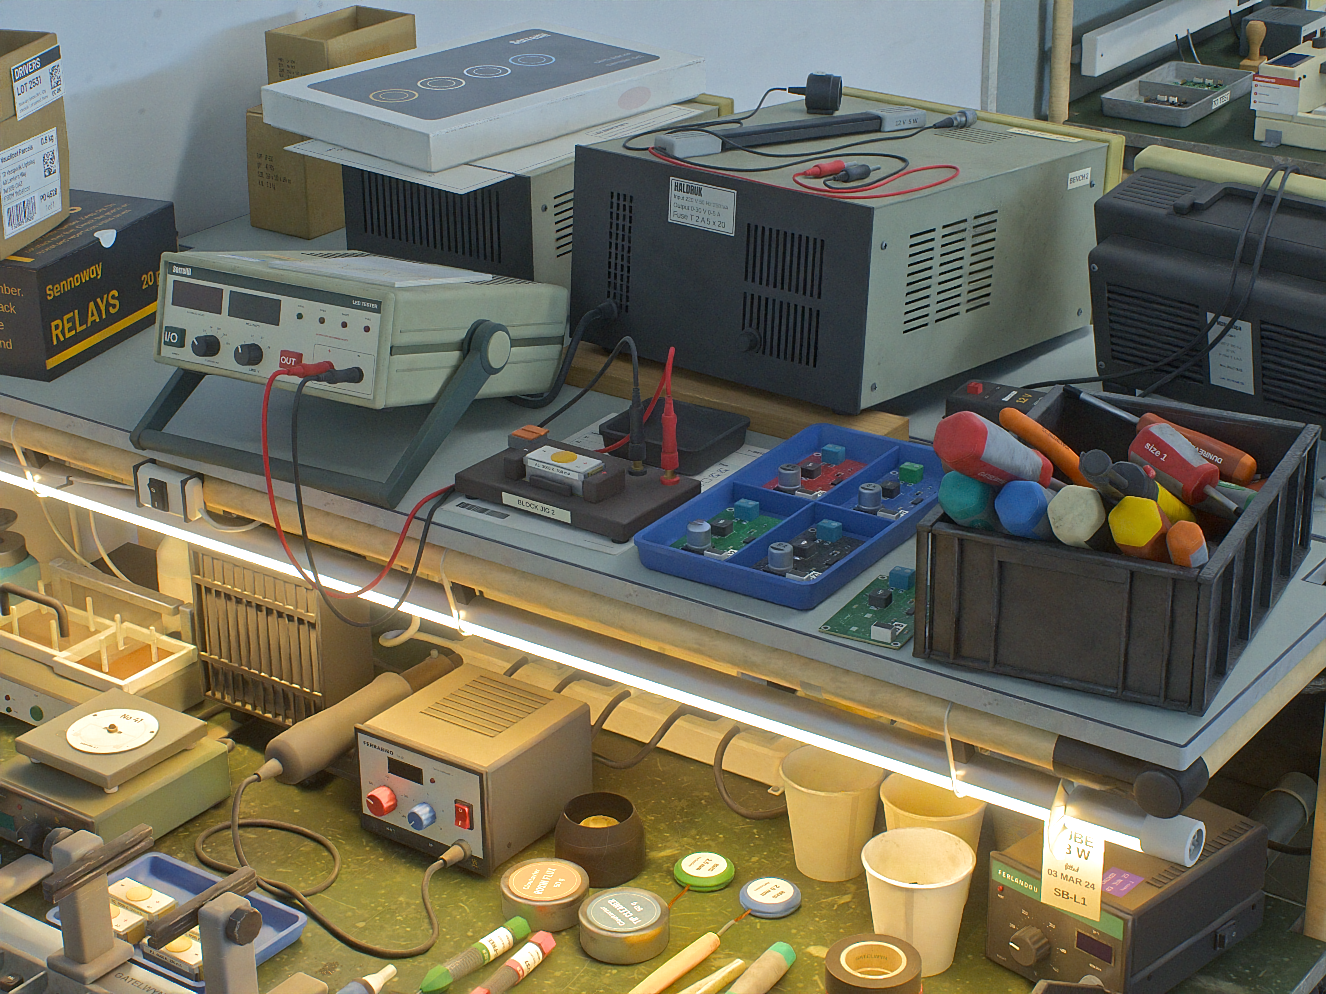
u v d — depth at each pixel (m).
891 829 1.820
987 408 1.896
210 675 2.062
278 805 1.989
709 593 1.668
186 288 1.873
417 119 2.103
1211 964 1.773
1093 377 1.937
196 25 2.394
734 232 1.900
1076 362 2.068
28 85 2.025
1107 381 1.973
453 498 1.815
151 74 2.362
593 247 1.990
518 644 1.791
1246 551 1.552
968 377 2.041
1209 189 1.921
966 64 3.610
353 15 2.476
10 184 2.014
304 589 1.959
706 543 1.708
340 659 1.993
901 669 1.576
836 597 1.660
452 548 1.775
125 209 2.139
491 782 1.856
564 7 2.839
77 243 2.056
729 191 1.893
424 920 1.837
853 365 1.860
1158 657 1.499
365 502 1.812
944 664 1.572
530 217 2.083
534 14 2.798
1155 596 1.486
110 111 2.331
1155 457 1.649
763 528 1.745
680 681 1.713
